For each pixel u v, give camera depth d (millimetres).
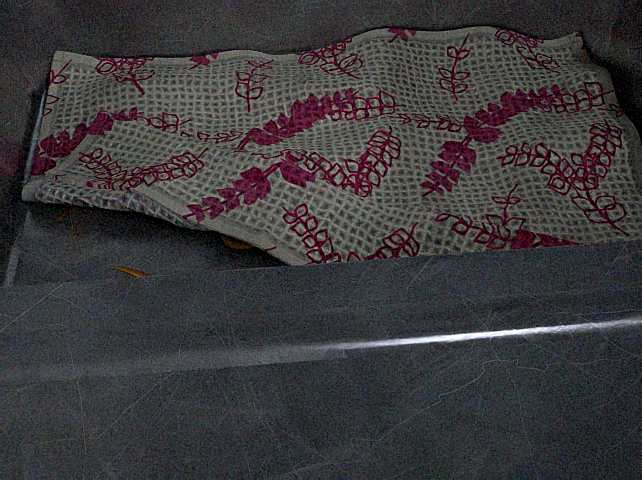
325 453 232
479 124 566
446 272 272
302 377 248
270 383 246
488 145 548
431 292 266
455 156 543
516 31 625
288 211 489
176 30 596
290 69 603
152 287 267
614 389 246
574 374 249
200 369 250
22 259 491
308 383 247
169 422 238
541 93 581
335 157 520
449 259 275
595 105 570
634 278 270
